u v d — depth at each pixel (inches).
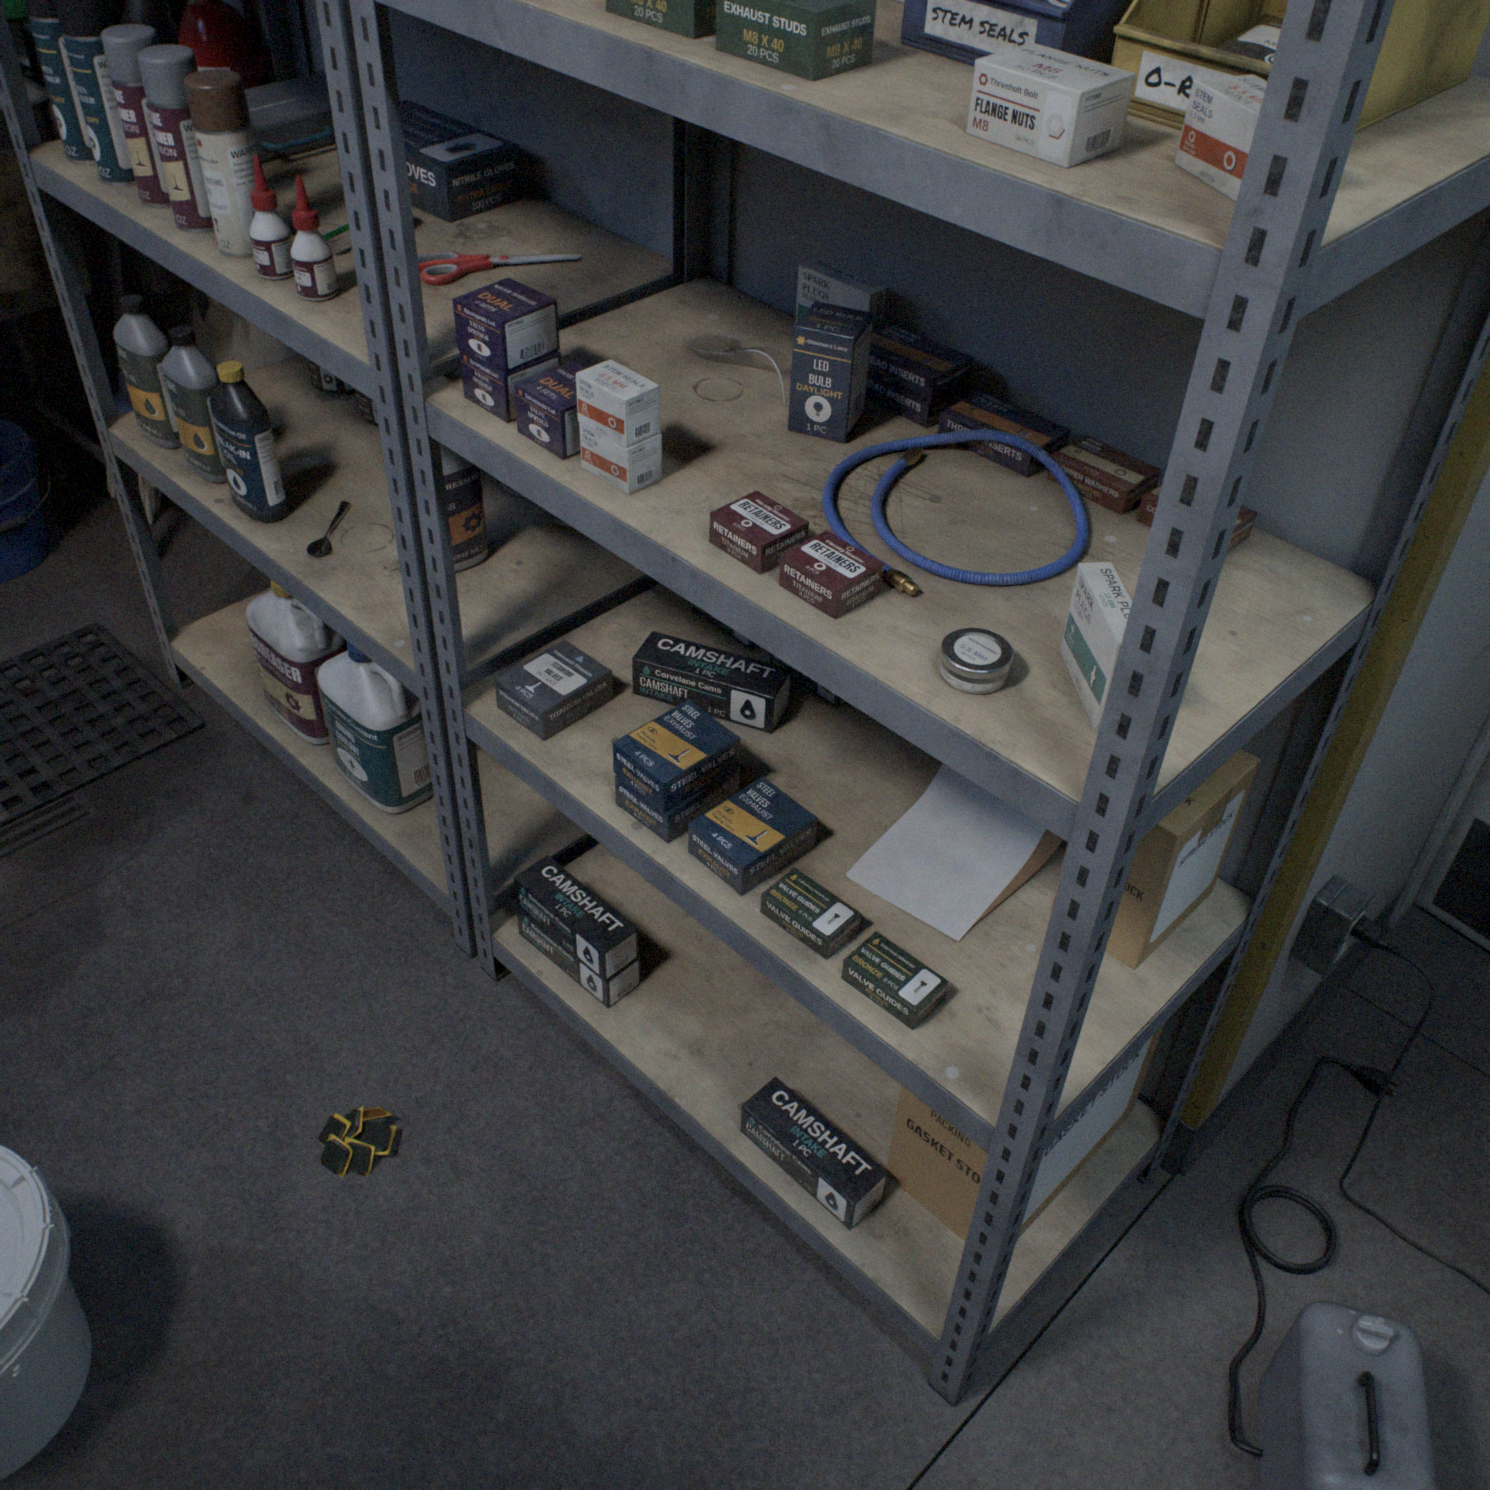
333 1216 70.84
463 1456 62.49
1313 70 27.65
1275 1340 67.98
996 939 59.32
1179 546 34.85
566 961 77.23
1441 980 85.30
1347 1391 57.45
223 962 82.59
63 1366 61.55
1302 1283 70.24
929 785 66.29
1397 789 67.41
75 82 71.08
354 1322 66.82
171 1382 64.39
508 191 73.87
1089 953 44.45
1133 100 36.97
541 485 54.69
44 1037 78.16
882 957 56.82
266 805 92.43
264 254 65.23
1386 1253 71.65
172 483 83.57
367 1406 63.94
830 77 38.70
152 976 81.62
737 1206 72.15
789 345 63.23
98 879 87.03
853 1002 56.53
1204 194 33.15
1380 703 54.36
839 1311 68.19
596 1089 77.08
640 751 61.88
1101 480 53.52
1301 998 77.58
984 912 60.24
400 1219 70.86
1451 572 52.69
